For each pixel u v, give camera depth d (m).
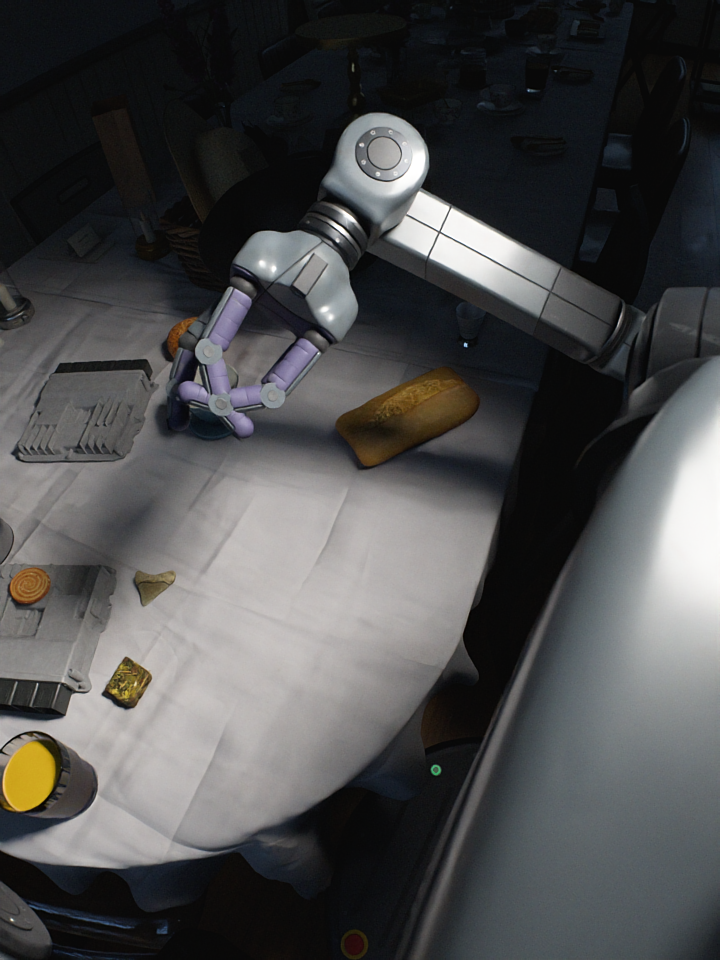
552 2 2.688
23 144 1.943
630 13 2.714
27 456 0.956
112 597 0.788
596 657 0.113
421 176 0.461
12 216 1.998
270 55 2.415
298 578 0.789
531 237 1.290
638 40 3.508
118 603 0.782
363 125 0.451
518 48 2.273
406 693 0.682
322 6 3.360
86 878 0.664
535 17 2.484
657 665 0.111
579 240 1.419
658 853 0.090
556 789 0.098
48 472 0.941
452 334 1.091
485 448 0.909
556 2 2.726
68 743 0.665
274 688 0.697
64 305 1.249
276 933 1.108
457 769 1.062
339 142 0.451
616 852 0.091
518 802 0.099
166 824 0.604
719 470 0.139
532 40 2.352
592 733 0.104
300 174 0.973
